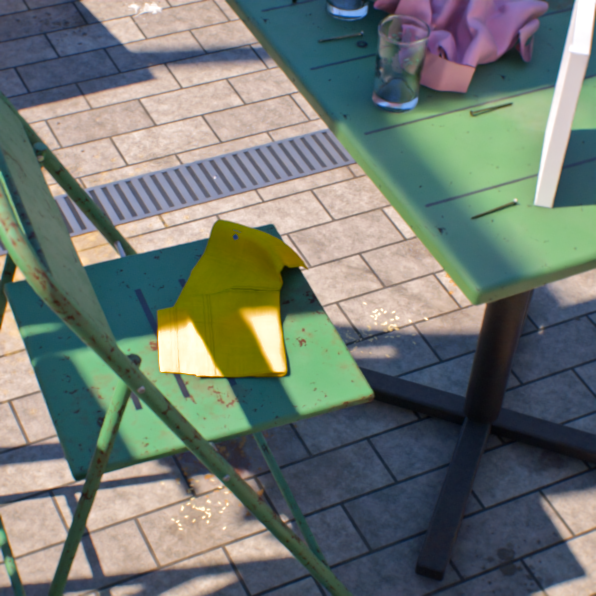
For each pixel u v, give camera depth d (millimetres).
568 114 1439
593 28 1797
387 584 2035
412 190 1533
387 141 1596
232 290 1784
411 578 2045
